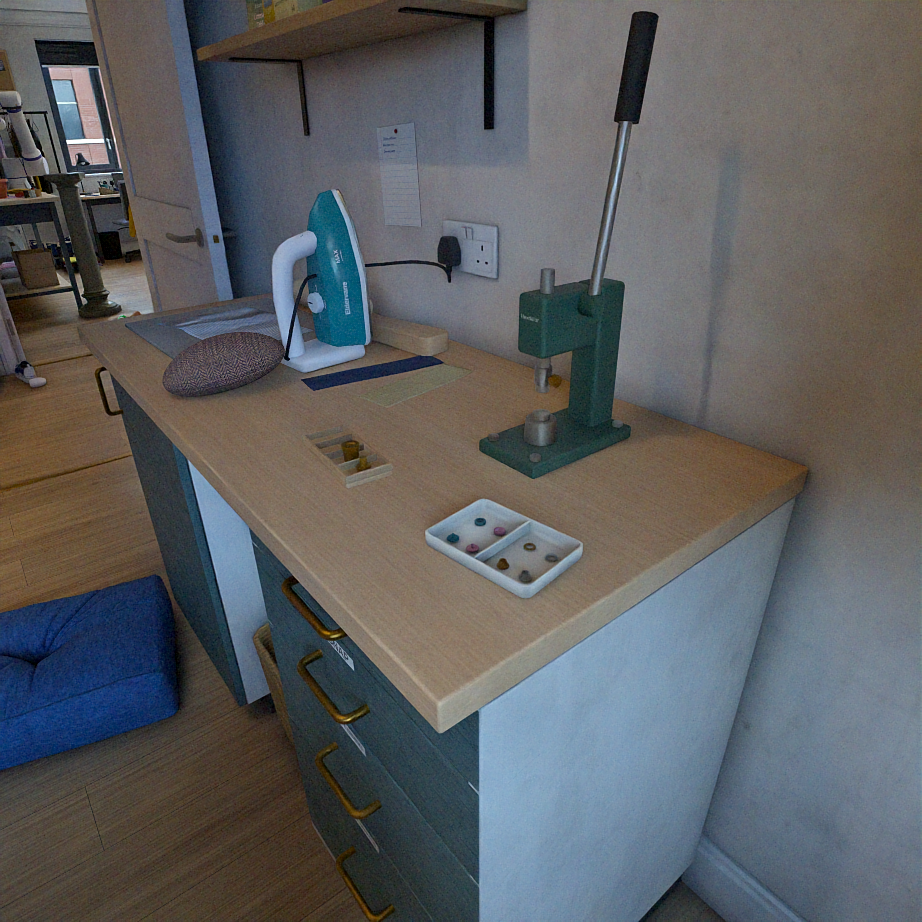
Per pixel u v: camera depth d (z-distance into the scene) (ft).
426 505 2.256
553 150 2.980
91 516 7.683
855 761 2.687
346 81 4.124
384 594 1.822
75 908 3.696
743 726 3.129
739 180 2.343
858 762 2.676
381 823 2.630
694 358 2.729
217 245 5.674
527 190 3.185
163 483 4.360
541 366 2.426
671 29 2.363
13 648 5.087
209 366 3.115
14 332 12.751
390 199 4.133
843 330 2.218
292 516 2.205
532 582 1.777
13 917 3.644
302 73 4.499
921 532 2.211
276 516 2.206
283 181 5.265
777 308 2.380
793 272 2.293
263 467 2.536
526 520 2.079
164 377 3.207
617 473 2.442
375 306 4.701
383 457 2.481
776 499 2.359
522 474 2.448
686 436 2.727
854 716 2.629
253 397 3.223
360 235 4.566
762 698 2.985
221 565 4.195
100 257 23.954
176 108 5.265
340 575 1.904
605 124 2.717
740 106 2.256
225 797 4.354
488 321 3.736
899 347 2.093
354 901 3.737
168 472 4.074
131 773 4.524
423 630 1.687
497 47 3.050
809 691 2.768
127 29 5.918
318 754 2.747
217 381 3.129
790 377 2.421
